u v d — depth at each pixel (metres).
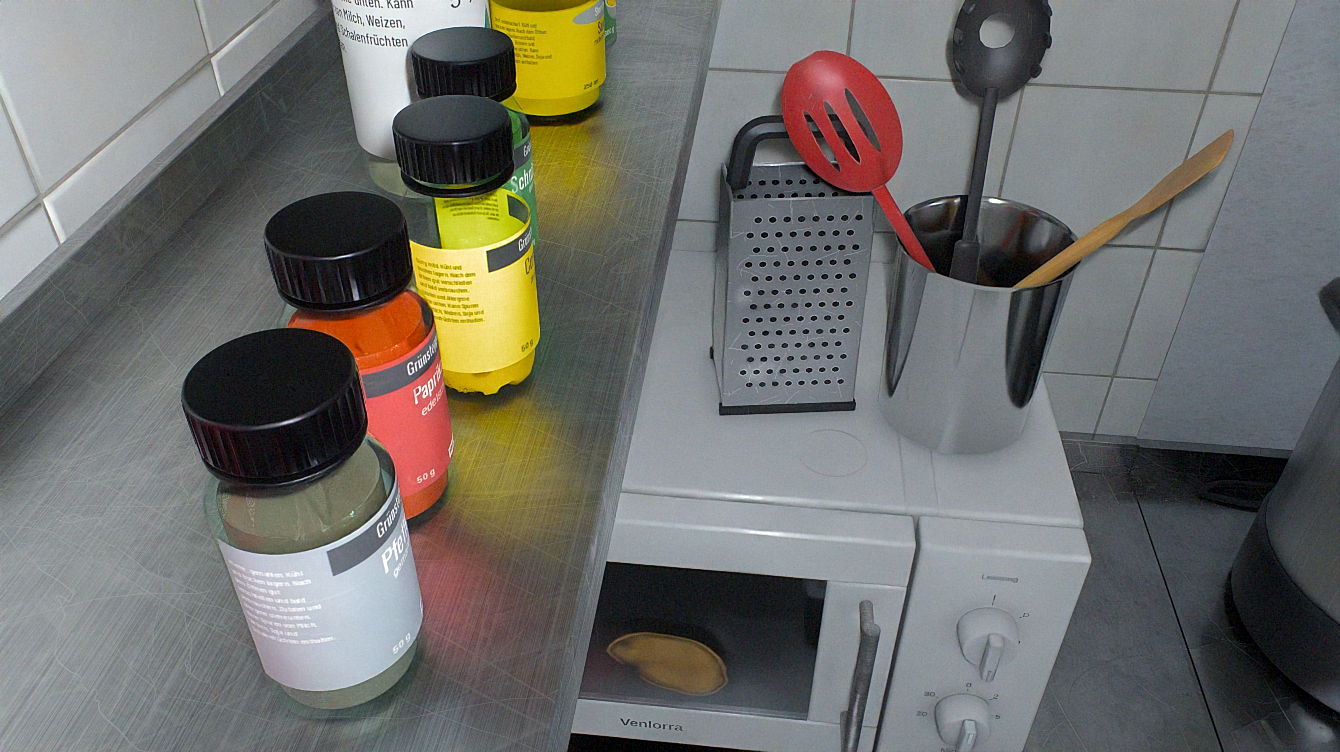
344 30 0.482
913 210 0.756
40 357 0.416
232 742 0.290
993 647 0.710
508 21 0.570
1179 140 0.937
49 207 0.437
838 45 0.917
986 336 0.700
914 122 0.952
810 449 0.777
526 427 0.395
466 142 0.343
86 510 0.359
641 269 0.482
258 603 0.264
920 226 0.770
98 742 0.290
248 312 0.452
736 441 0.784
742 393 0.798
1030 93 0.925
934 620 0.749
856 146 0.656
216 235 0.502
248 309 0.454
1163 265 1.012
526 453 0.383
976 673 0.779
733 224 0.718
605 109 0.619
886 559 0.717
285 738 0.291
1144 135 0.937
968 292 0.684
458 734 0.292
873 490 0.744
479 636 0.319
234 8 0.571
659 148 0.579
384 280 0.301
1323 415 0.881
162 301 0.458
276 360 0.252
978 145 0.745
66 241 0.439
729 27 0.918
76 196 0.452
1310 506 0.888
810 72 0.639
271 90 0.590
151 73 0.500
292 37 0.622
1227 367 1.074
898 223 0.697
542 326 0.446
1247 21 0.870
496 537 0.351
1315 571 0.889
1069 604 0.724
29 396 0.407
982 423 0.750
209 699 0.301
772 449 0.777
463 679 0.307
